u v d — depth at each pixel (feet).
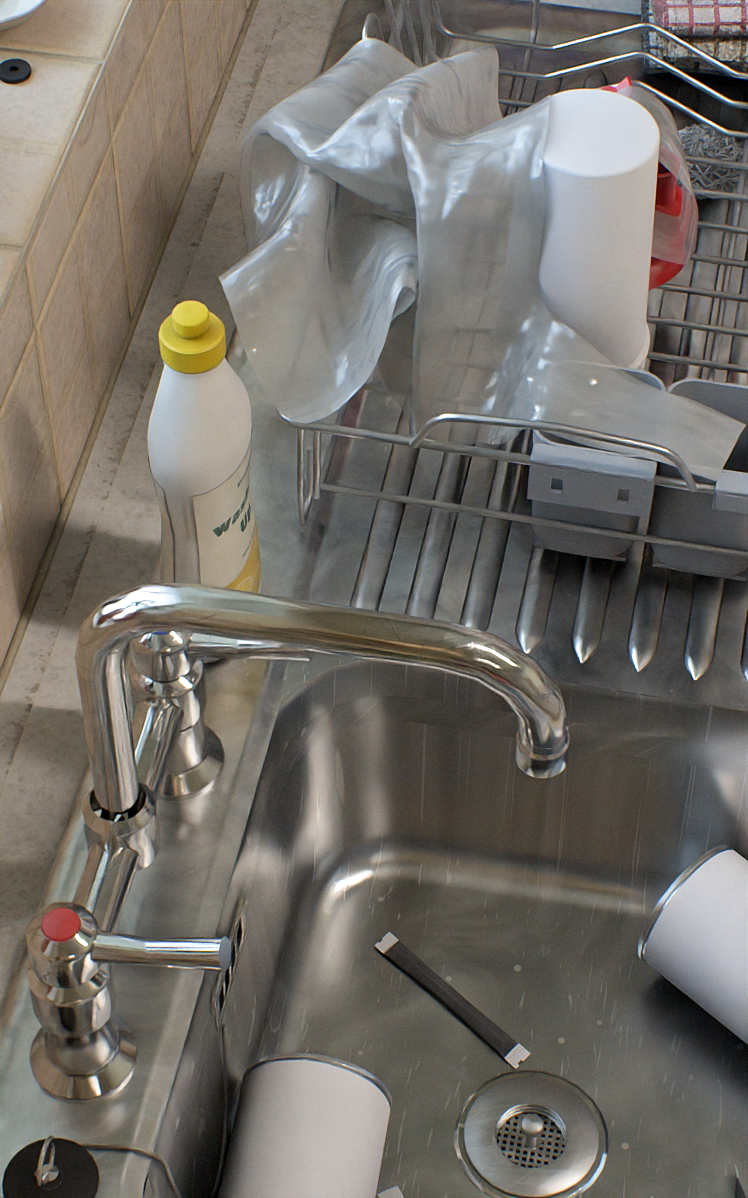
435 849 4.880
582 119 4.432
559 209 4.412
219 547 4.323
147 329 5.093
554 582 4.670
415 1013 4.688
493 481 4.833
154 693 4.149
